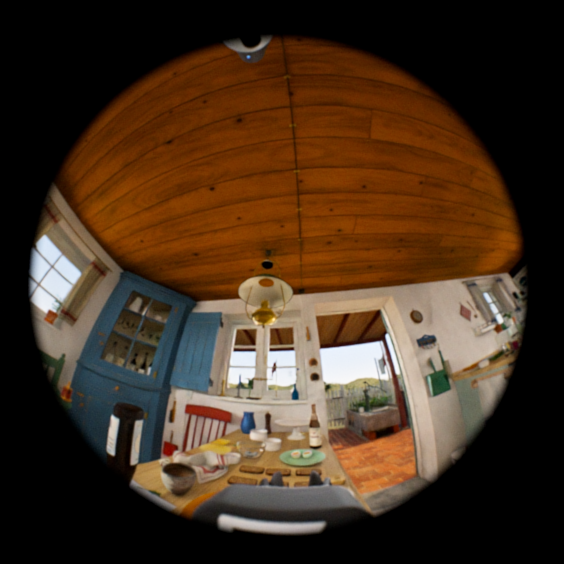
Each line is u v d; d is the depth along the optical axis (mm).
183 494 155
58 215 511
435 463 454
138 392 879
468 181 545
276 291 1022
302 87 392
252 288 992
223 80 350
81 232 783
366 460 1153
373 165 653
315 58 275
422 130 432
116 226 879
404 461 849
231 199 844
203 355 1272
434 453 513
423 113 359
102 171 535
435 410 716
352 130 529
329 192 812
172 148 567
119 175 597
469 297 1217
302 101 445
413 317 1237
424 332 1145
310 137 589
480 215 700
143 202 780
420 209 811
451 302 1250
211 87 368
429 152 511
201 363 1228
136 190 705
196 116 466
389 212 869
